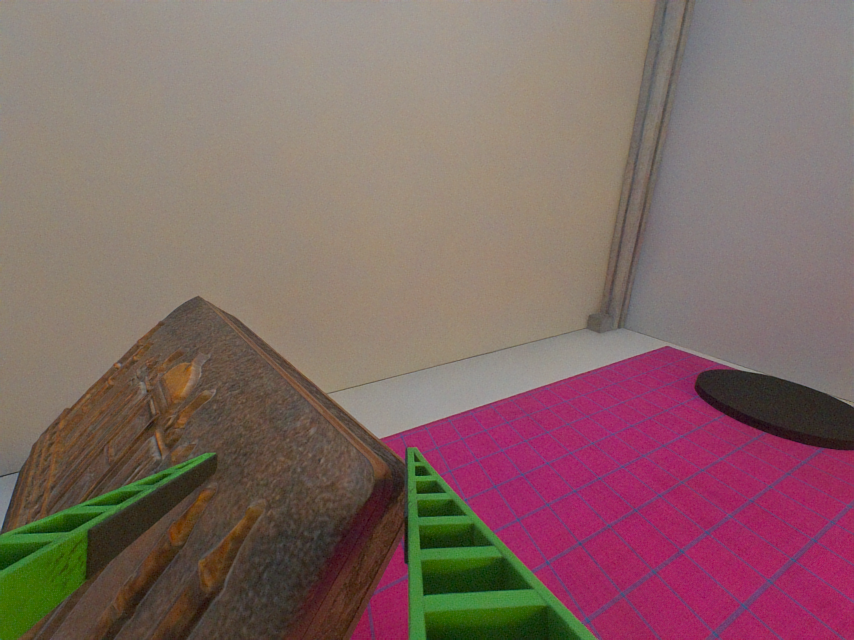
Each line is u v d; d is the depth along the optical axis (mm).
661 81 470
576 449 320
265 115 321
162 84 284
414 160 396
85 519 73
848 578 199
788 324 409
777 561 210
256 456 109
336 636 99
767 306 425
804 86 362
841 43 333
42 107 260
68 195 283
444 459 317
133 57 271
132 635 86
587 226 556
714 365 468
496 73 401
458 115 399
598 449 318
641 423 352
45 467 176
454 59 375
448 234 450
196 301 261
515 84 416
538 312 579
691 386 418
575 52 435
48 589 60
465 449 329
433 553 58
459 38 370
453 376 485
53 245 290
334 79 334
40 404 326
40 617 59
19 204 273
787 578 201
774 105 387
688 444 317
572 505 259
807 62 357
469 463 310
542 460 308
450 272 473
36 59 251
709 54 438
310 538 84
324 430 111
